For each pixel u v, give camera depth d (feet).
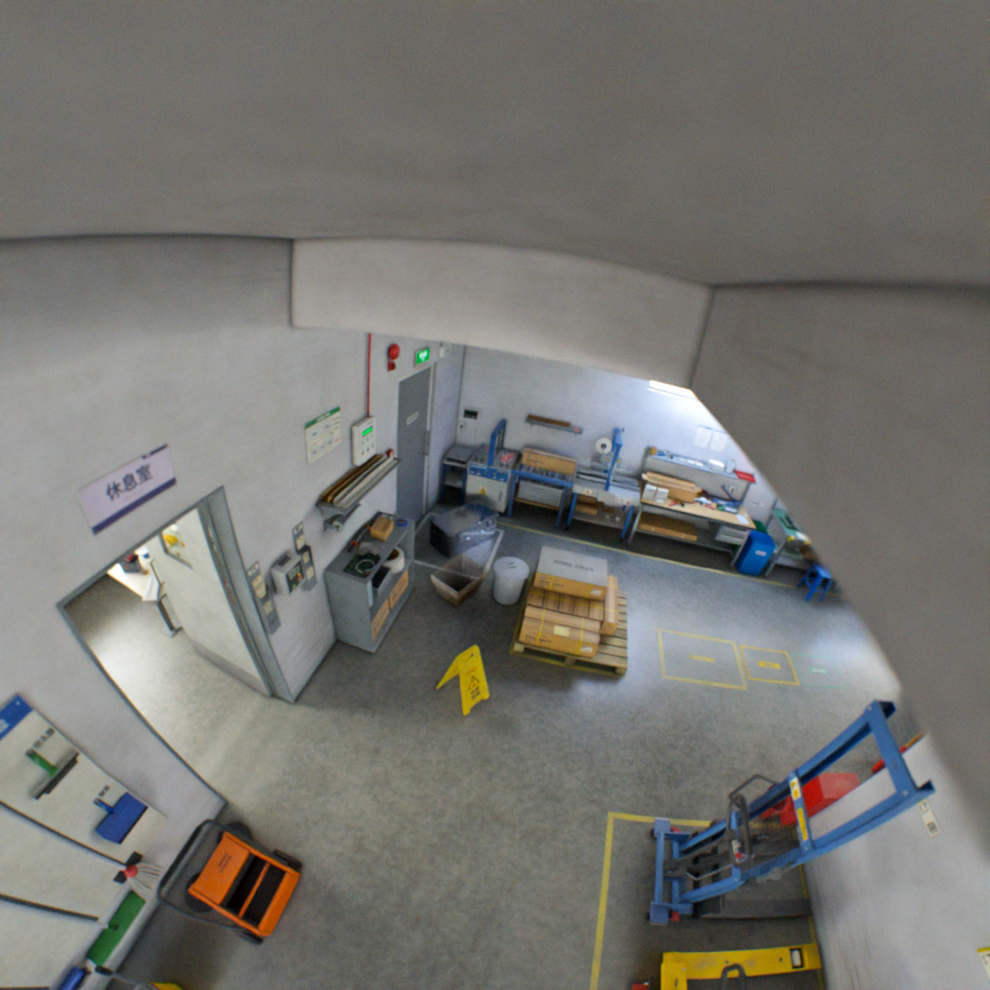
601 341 5.625
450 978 4.173
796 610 14.752
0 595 2.289
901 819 4.191
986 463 0.894
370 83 0.762
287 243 5.684
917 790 2.333
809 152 0.687
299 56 0.584
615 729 9.745
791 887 5.450
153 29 0.364
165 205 1.998
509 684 10.818
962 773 0.668
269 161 1.413
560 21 0.470
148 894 3.693
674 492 17.005
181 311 4.148
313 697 9.296
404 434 13.815
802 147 0.679
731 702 10.604
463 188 2.078
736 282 3.806
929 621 1.042
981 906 2.103
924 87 0.299
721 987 2.498
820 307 2.227
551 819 7.400
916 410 1.305
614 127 0.931
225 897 4.165
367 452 10.535
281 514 7.651
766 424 2.976
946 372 1.117
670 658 12.195
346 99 0.853
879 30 0.250
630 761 8.867
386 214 3.281
